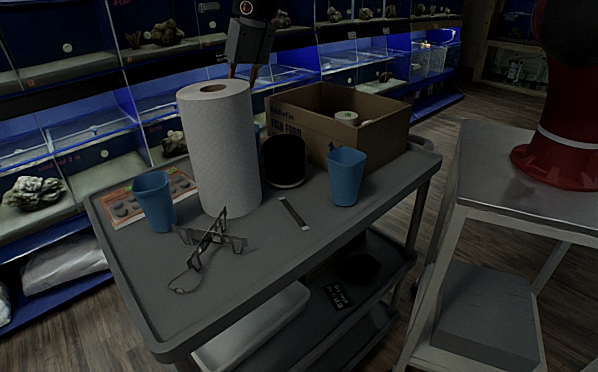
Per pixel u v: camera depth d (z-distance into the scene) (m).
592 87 0.496
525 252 1.487
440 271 0.661
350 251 0.958
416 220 0.831
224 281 0.453
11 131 1.372
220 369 0.598
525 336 0.803
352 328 1.061
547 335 1.101
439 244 1.586
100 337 1.178
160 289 0.440
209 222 0.571
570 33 0.364
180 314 0.404
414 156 0.756
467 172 0.628
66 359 1.091
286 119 0.743
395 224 1.741
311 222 0.562
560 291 1.267
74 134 1.345
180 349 0.360
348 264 0.837
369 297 0.809
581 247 1.484
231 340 0.712
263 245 0.516
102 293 1.379
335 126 0.629
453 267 1.049
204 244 0.522
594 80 0.492
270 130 0.815
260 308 0.790
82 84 1.188
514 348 0.777
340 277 0.873
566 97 0.534
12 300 1.273
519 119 3.055
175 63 1.429
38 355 1.101
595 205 0.512
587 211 0.499
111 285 1.417
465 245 1.565
